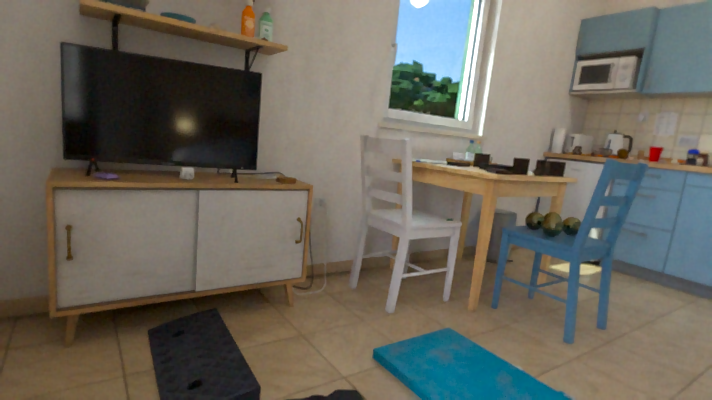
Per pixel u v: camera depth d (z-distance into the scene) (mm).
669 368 1729
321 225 2379
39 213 1598
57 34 1522
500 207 3377
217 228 1646
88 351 1431
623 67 3237
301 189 1829
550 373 1594
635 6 3513
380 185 2579
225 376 1275
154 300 1551
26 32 1471
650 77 3161
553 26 3304
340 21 2188
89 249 1415
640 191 3007
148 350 1474
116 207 1438
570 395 1432
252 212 1719
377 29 2334
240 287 1747
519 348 1772
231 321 1753
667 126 3333
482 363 1542
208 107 1656
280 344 1606
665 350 1896
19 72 1481
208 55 1840
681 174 2800
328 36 2165
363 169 2158
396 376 1456
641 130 3488
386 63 2418
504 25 2957
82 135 1506
